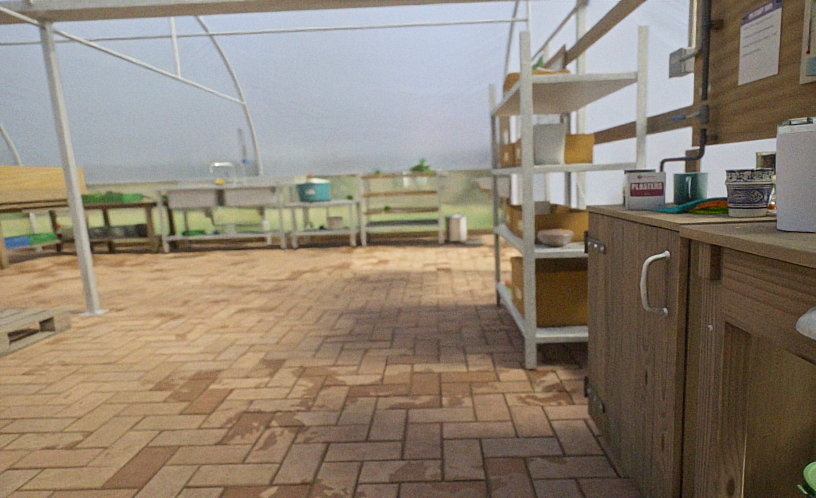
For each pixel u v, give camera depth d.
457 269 4.458
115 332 2.909
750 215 0.956
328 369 2.209
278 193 6.023
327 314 3.128
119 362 2.400
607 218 1.308
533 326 2.087
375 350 2.434
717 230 0.782
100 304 3.623
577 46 2.892
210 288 4.040
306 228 6.675
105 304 3.623
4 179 5.452
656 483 1.084
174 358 2.424
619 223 1.224
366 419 1.737
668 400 1.005
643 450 1.146
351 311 3.169
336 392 1.967
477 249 5.608
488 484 1.351
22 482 1.438
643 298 0.990
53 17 3.027
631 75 1.914
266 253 5.922
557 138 2.064
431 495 1.310
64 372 2.295
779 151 0.733
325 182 6.100
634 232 1.135
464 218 6.183
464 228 6.198
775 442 0.989
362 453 1.524
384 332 2.711
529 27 4.547
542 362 2.198
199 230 6.456
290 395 1.954
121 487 1.398
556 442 1.542
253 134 6.557
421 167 6.114
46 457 1.567
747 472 1.001
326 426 1.697
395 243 6.399
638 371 1.152
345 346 2.505
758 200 0.946
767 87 1.263
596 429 1.612
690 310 0.947
